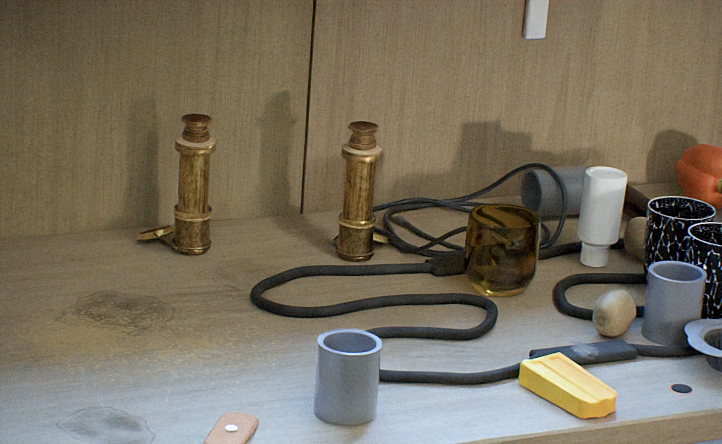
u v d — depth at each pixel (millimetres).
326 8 2398
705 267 2191
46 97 2305
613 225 2346
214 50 2363
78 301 2189
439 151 2523
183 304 2199
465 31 2478
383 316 2203
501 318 2218
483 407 2013
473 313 2226
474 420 1985
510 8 2491
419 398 2022
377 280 2295
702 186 2546
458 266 2321
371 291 2265
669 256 2261
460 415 1993
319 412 1964
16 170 2322
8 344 2078
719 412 2043
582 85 2568
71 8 2280
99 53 2311
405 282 2295
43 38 2280
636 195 2511
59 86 2306
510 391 2050
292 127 2435
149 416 1949
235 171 2427
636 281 2328
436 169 2530
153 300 2204
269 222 2440
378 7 2423
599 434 1995
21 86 2289
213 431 1911
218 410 1970
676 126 2644
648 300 2180
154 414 1954
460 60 2490
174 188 2405
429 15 2452
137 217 2400
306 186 2470
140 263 2298
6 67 2275
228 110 2396
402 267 2311
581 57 2553
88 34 2298
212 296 2224
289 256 2345
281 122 2427
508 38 2504
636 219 2391
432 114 2501
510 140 2556
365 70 2445
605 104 2591
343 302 2232
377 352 1945
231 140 2411
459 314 2221
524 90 2539
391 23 2437
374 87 2458
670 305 2162
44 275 2249
